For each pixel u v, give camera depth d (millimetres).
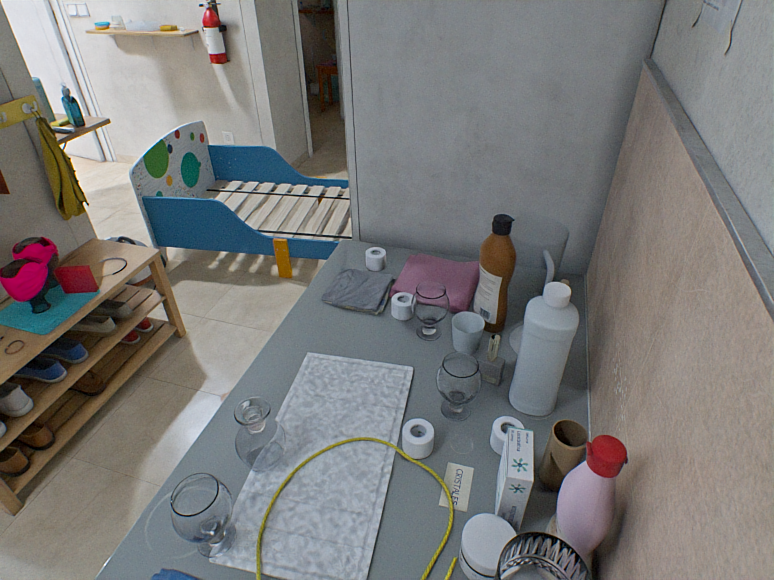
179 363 2087
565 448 585
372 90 970
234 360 2098
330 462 673
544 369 679
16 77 1653
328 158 3923
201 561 572
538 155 946
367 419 731
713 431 326
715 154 446
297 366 827
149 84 3424
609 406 628
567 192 970
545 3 801
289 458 678
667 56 690
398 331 896
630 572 439
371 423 725
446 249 1131
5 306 1687
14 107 1647
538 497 632
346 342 874
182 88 3364
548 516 611
